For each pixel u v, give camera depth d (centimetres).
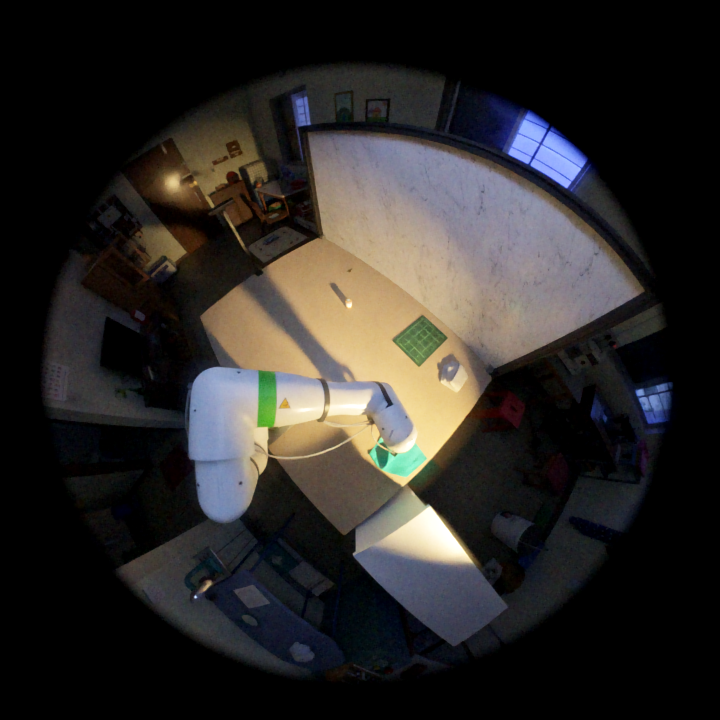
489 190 32.1
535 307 47.1
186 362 145.3
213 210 56.3
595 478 85.8
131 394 87.6
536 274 39.5
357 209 79.2
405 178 48.0
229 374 26.0
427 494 128.5
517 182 24.1
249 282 110.2
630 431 48.0
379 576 42.6
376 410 46.5
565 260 28.4
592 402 76.5
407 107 51.6
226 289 201.3
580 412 84.1
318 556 110.0
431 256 71.5
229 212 221.3
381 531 55.0
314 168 69.4
